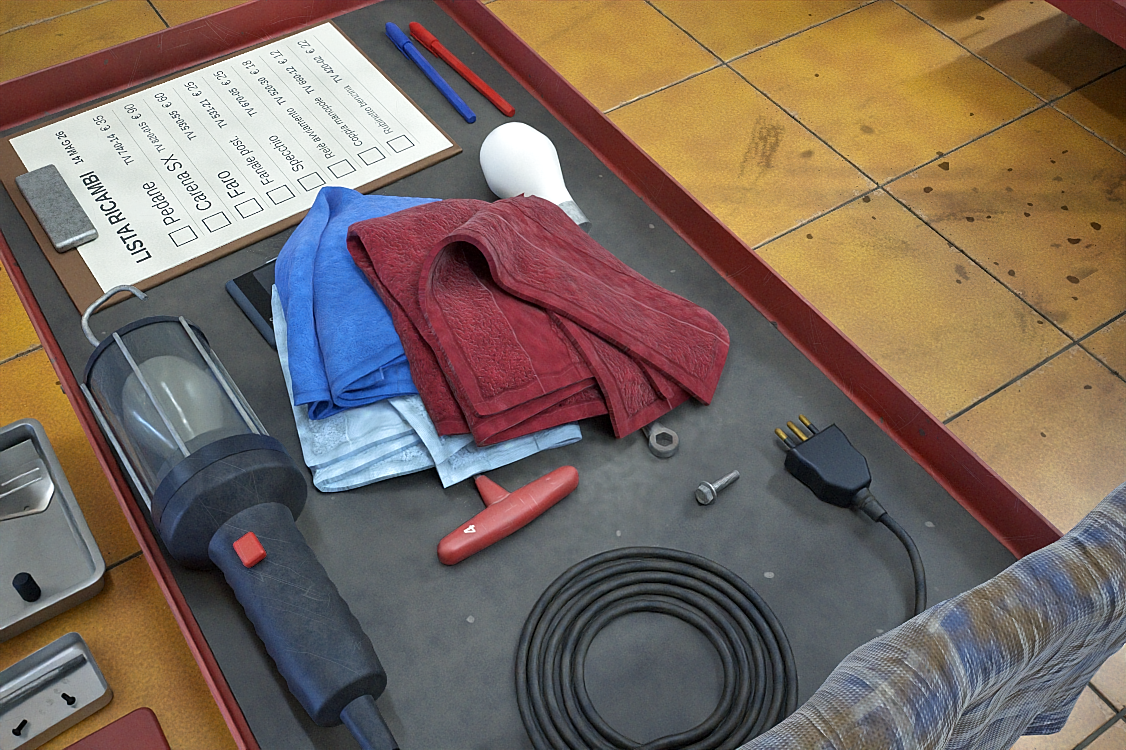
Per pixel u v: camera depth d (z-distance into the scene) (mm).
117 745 1026
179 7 1803
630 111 1639
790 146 1590
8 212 820
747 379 724
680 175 1549
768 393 716
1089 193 1530
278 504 599
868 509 646
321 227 719
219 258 790
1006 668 335
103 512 1197
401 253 677
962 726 364
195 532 583
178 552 592
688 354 702
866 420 703
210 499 578
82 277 773
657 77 1692
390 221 688
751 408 709
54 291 770
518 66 923
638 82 1683
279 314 724
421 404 663
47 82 880
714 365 709
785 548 644
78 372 724
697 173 1552
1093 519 361
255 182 835
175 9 1799
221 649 602
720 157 1574
